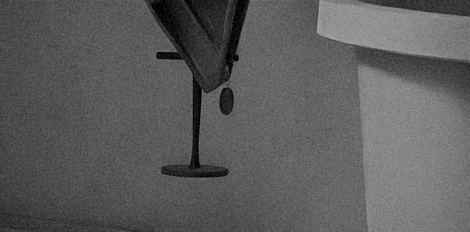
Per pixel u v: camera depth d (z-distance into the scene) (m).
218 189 0.936
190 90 0.927
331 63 0.897
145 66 0.933
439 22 0.460
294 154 0.917
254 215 0.933
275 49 0.906
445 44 0.459
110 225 0.963
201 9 0.710
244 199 0.933
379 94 0.520
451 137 0.493
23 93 0.961
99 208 0.963
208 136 0.930
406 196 0.520
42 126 0.962
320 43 0.897
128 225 0.960
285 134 0.915
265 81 0.912
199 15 0.711
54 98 0.956
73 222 0.948
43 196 0.973
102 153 0.954
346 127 0.903
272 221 0.930
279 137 0.917
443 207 0.506
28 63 0.956
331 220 0.919
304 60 0.902
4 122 0.970
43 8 0.944
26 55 0.955
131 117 0.943
